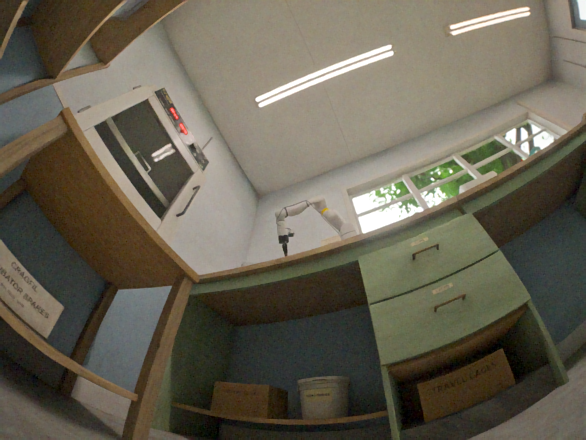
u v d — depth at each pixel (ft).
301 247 6.123
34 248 1.606
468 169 5.849
